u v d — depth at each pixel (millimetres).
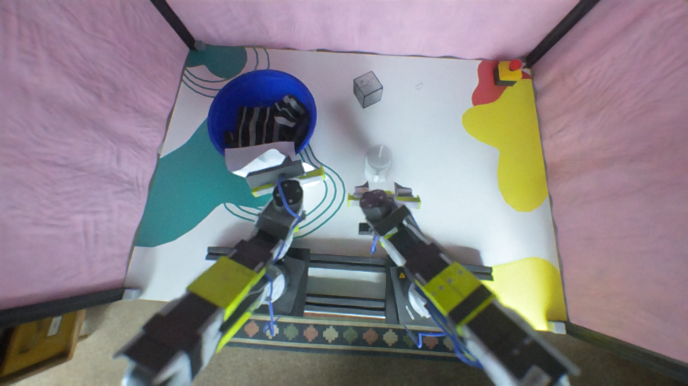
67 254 594
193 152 850
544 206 796
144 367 260
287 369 1313
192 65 944
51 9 531
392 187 815
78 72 592
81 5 586
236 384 1296
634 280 557
